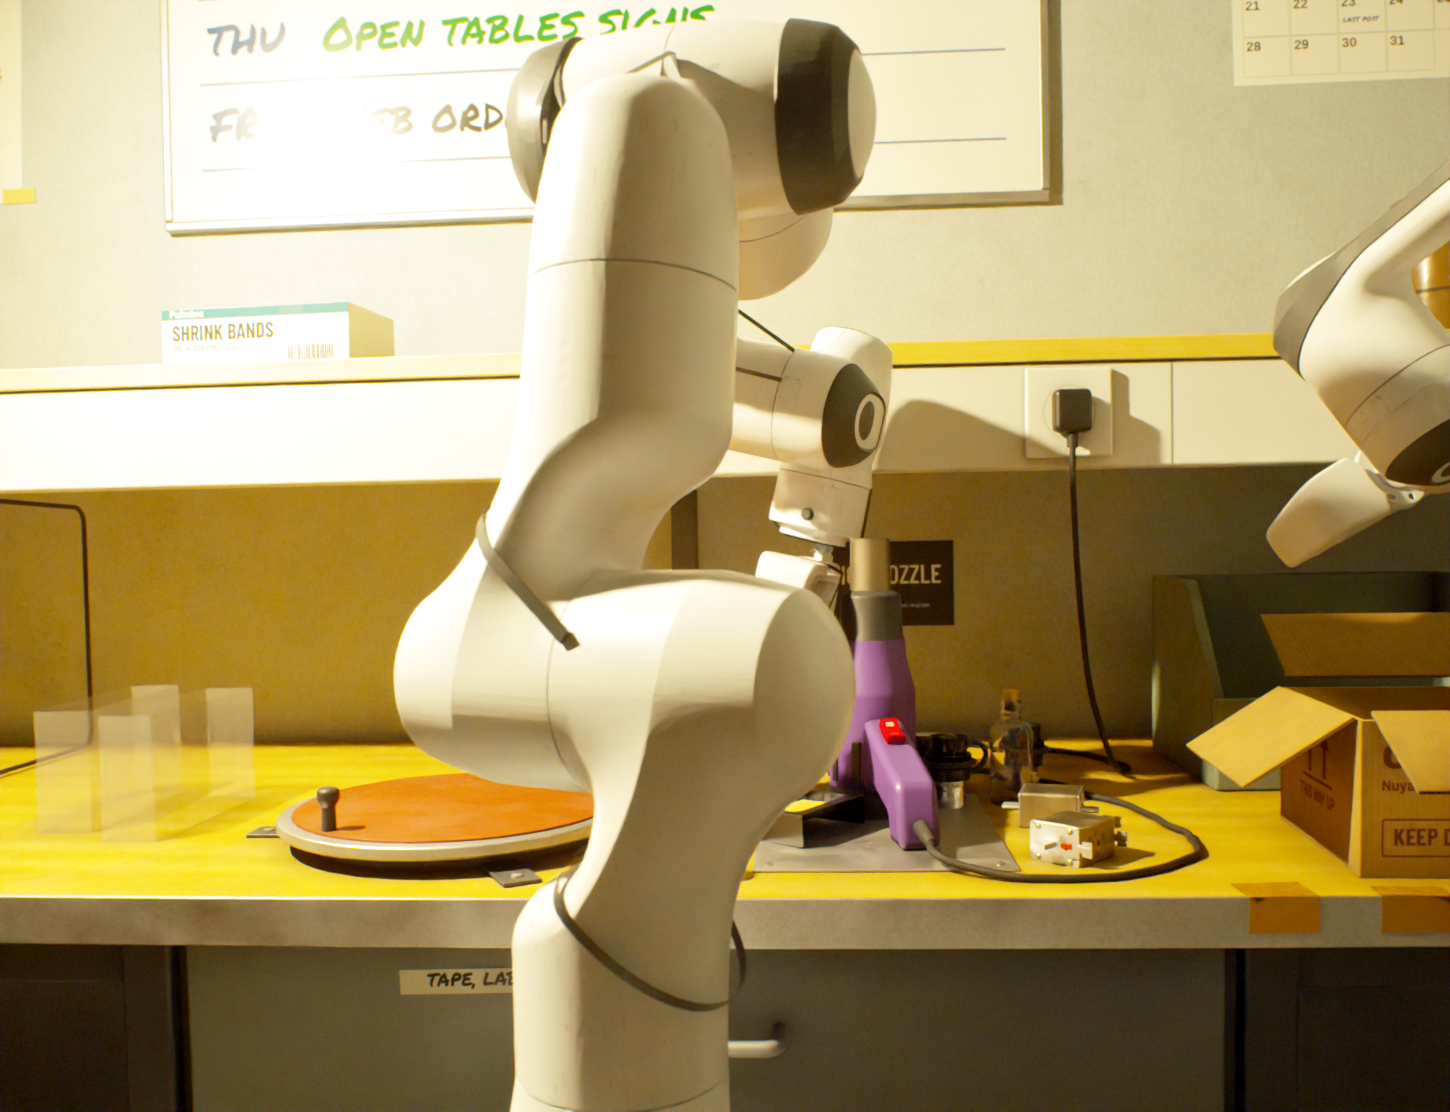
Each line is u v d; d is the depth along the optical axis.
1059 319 1.561
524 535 0.634
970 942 0.897
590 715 0.603
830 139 0.703
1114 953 0.935
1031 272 1.561
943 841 1.050
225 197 1.609
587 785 0.633
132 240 1.632
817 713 0.582
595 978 0.612
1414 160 1.527
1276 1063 0.937
